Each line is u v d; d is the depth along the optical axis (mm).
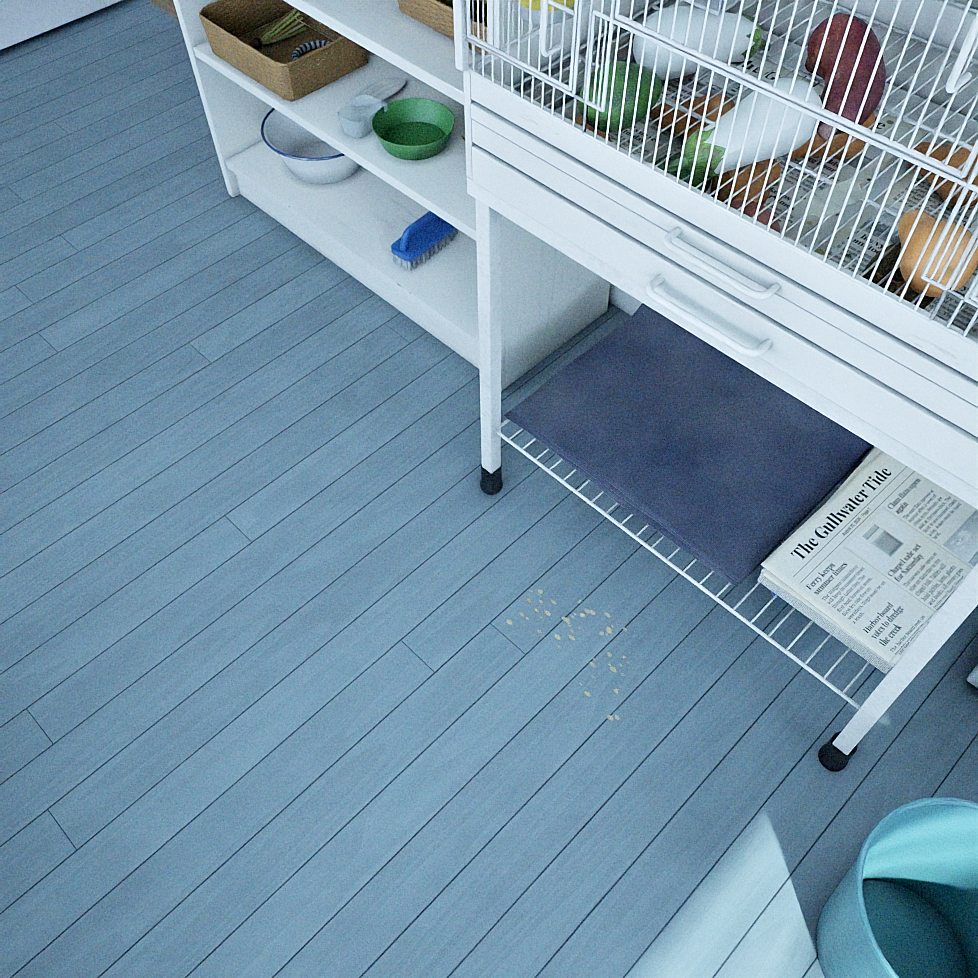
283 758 1404
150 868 1315
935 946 1247
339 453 1747
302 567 1601
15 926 1274
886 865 1252
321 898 1289
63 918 1279
